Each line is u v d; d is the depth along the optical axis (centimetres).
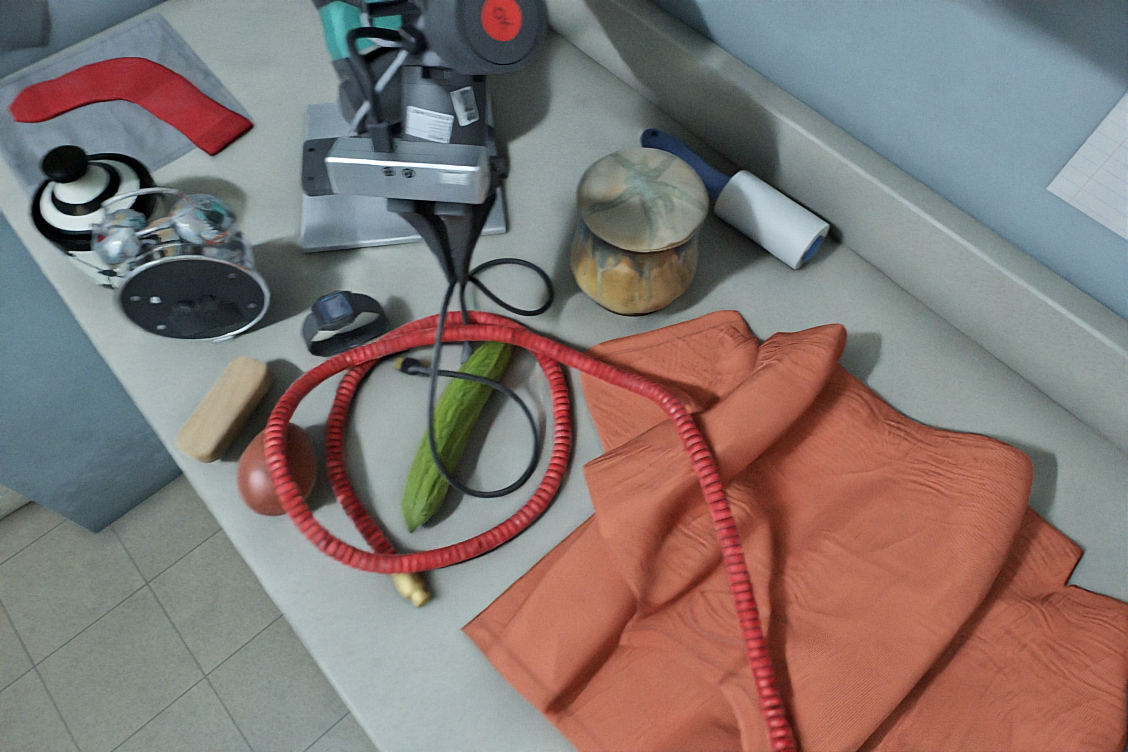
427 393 66.1
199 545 151.3
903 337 69.0
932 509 55.3
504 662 52.5
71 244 63.3
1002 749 51.8
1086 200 56.2
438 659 55.6
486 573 58.6
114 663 140.6
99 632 143.3
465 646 56.0
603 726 52.8
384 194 44.2
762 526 59.1
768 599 55.6
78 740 134.4
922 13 57.3
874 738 52.3
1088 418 64.2
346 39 41.7
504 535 58.6
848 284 71.9
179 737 134.7
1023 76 54.4
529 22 42.2
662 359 67.1
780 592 55.3
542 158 79.5
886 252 70.3
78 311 70.1
